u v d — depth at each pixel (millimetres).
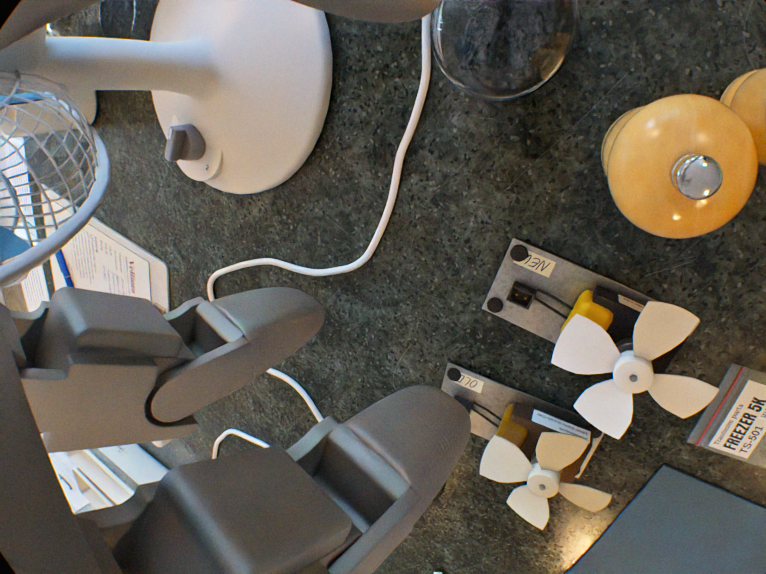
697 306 243
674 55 203
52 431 70
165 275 474
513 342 309
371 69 283
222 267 428
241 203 383
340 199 333
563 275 270
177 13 306
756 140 162
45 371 67
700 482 276
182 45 273
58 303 78
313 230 356
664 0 195
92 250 536
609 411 238
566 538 353
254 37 282
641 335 213
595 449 310
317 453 83
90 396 74
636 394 250
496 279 293
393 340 360
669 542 304
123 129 426
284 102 298
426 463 80
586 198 252
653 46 206
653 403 276
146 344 83
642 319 209
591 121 235
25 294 2124
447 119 273
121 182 460
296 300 122
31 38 174
